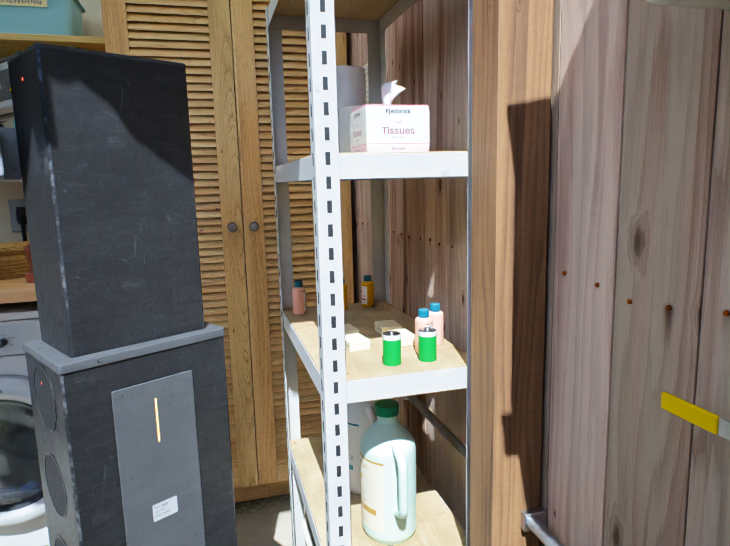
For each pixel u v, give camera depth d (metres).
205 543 1.076
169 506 1.013
